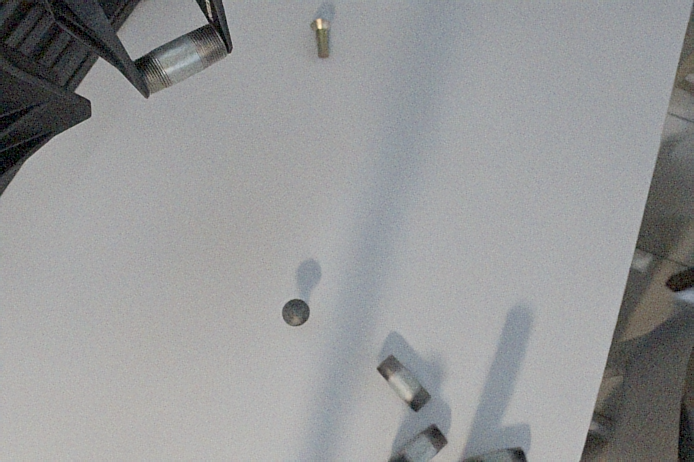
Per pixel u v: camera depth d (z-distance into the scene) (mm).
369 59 756
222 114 720
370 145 709
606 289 648
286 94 733
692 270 1419
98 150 697
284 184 687
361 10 786
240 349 613
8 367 600
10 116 272
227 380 601
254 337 618
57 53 701
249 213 672
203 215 669
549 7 796
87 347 610
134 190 679
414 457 553
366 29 774
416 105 732
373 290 641
